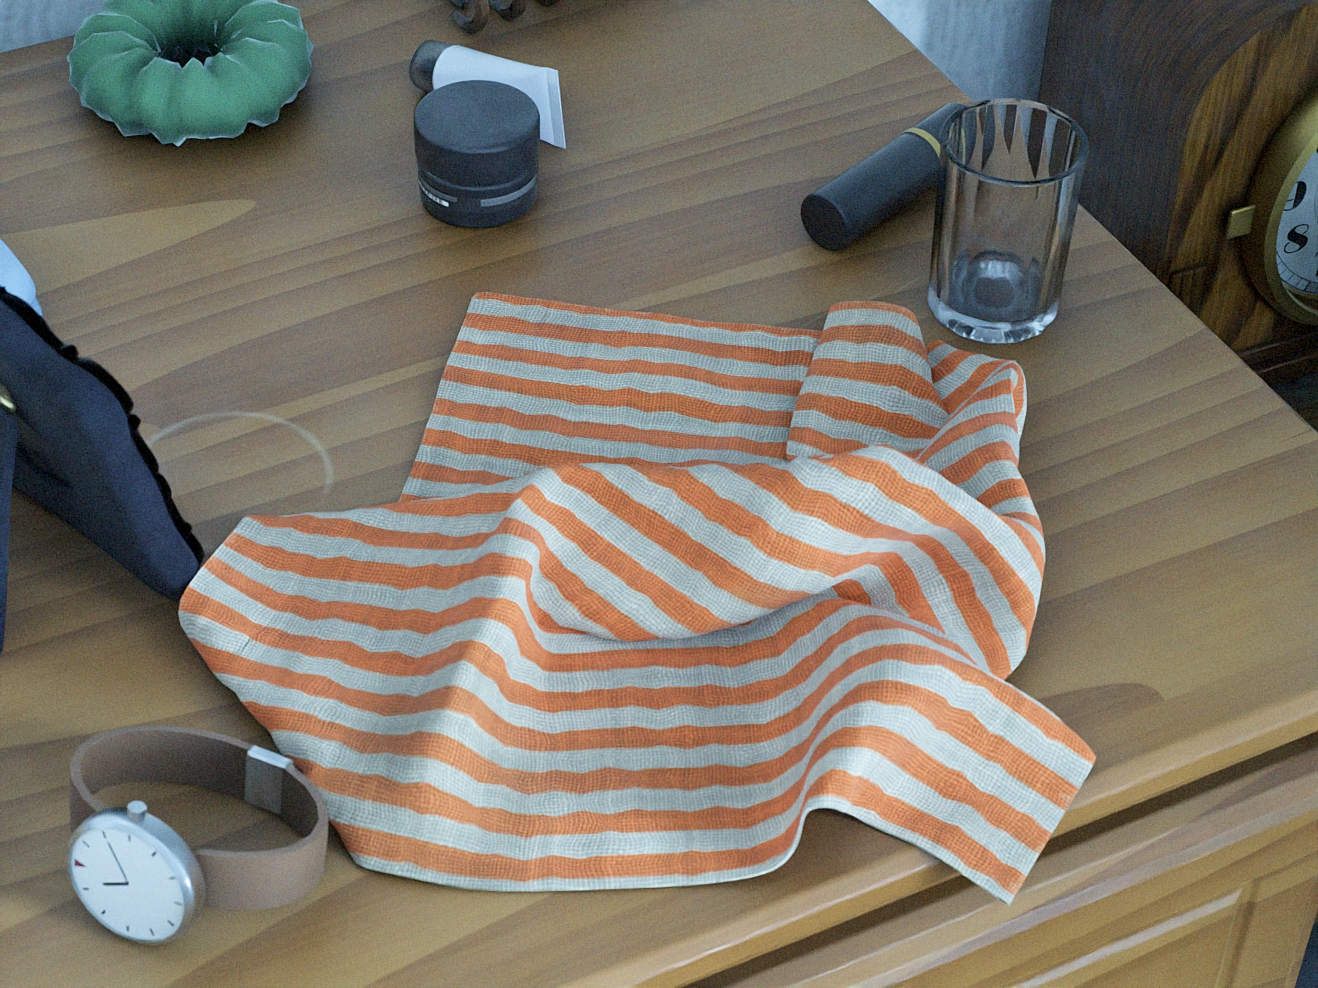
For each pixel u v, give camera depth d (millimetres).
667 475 751
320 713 715
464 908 681
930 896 750
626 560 749
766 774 713
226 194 896
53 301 853
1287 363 1190
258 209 890
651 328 847
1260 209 1115
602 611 742
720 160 917
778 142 925
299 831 695
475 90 887
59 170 903
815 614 739
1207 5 1084
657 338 843
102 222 883
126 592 760
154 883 656
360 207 893
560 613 743
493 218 883
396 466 801
